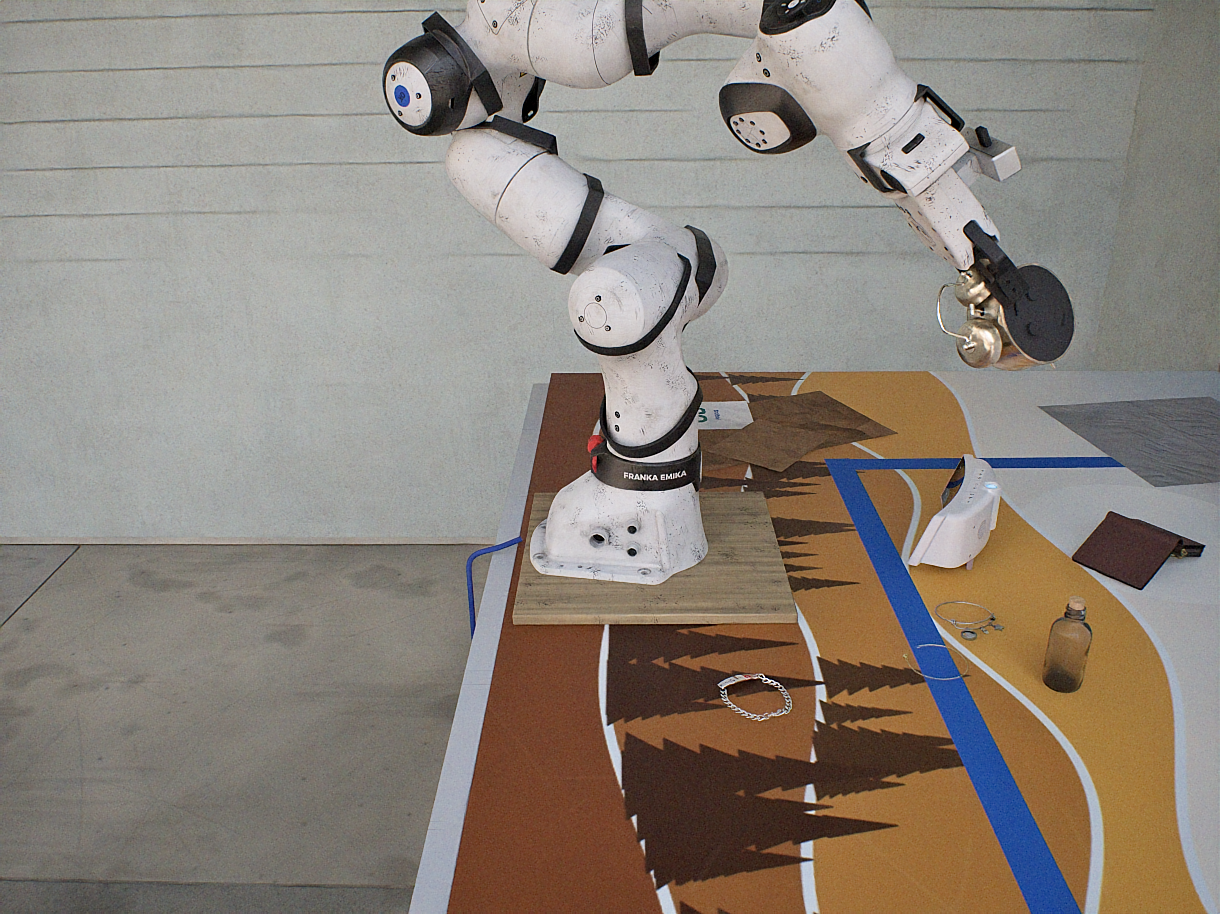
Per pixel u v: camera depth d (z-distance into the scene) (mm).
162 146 2511
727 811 898
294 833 1918
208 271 2639
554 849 858
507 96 1180
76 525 2934
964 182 971
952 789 919
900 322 2672
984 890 811
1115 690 1048
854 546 1336
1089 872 826
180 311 2683
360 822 1945
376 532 2929
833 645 1130
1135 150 2453
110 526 2933
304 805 1987
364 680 2361
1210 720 1000
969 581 1252
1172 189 2296
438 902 811
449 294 2651
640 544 1237
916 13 2380
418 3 2375
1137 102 2437
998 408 1786
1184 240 2252
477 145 1184
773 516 1416
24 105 2472
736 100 950
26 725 2209
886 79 883
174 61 2429
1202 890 805
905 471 1548
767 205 2552
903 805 901
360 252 2609
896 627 1161
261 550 2932
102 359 2736
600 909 800
